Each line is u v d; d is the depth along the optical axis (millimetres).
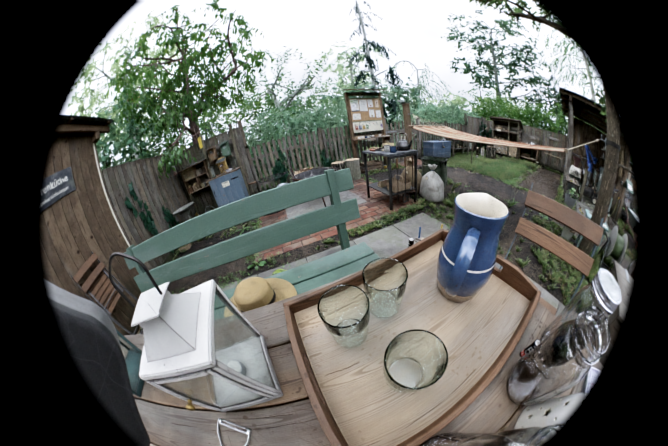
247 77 2939
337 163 3500
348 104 3367
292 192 792
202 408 130
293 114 9460
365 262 847
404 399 154
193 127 2727
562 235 940
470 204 254
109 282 586
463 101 7724
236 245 754
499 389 108
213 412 130
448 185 2740
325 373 211
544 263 841
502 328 189
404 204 2327
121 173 993
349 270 818
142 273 561
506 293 242
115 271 759
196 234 670
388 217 2034
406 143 1955
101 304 391
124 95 862
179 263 656
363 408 155
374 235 1809
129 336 204
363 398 169
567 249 263
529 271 890
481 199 243
